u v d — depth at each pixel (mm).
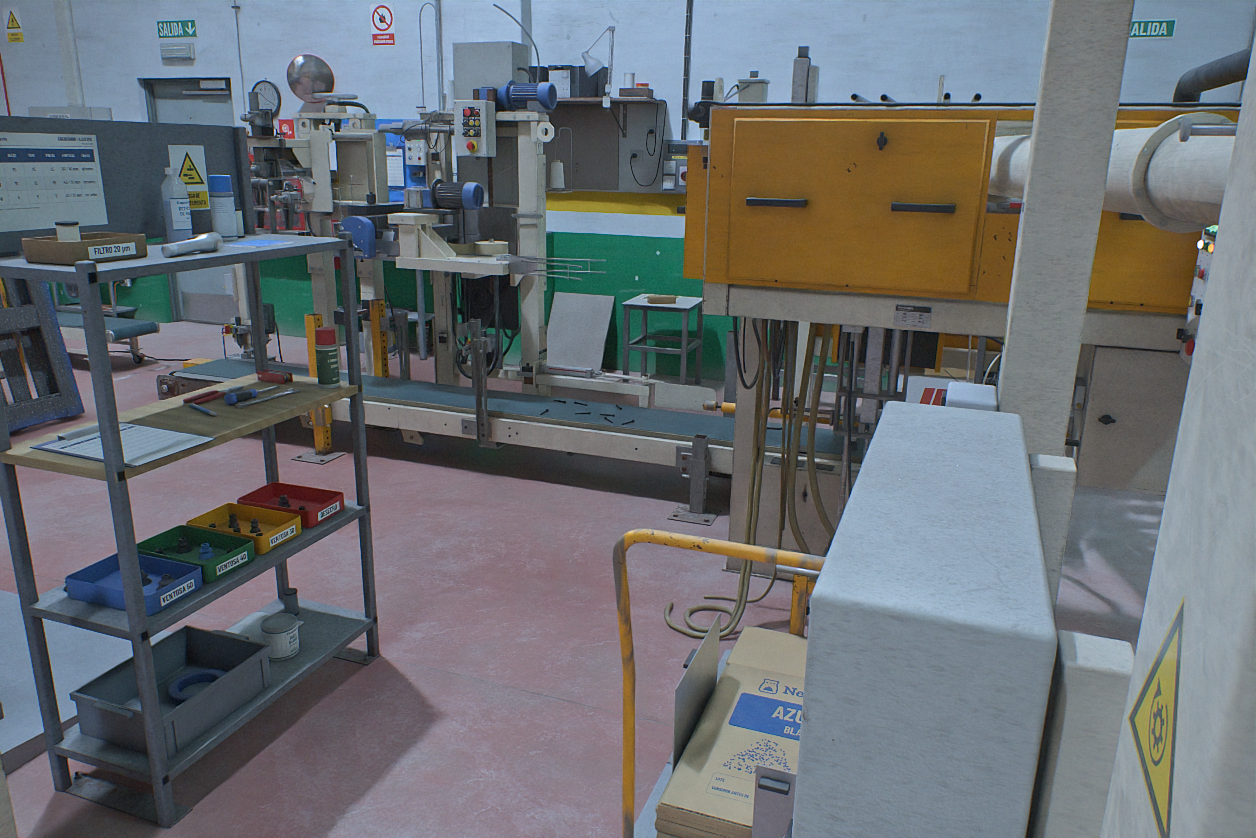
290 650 2630
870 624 507
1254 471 167
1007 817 508
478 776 2365
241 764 2393
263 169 4807
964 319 2532
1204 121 1629
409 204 4602
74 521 3907
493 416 4493
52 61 7948
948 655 496
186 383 5083
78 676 2715
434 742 2497
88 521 3909
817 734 536
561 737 2529
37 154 2051
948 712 504
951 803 517
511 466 4692
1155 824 205
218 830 2161
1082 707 508
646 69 6175
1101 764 512
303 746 2470
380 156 5025
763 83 2853
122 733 2219
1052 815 530
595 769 2400
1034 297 1060
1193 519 204
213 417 2314
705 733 2136
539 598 3312
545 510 4125
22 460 2006
